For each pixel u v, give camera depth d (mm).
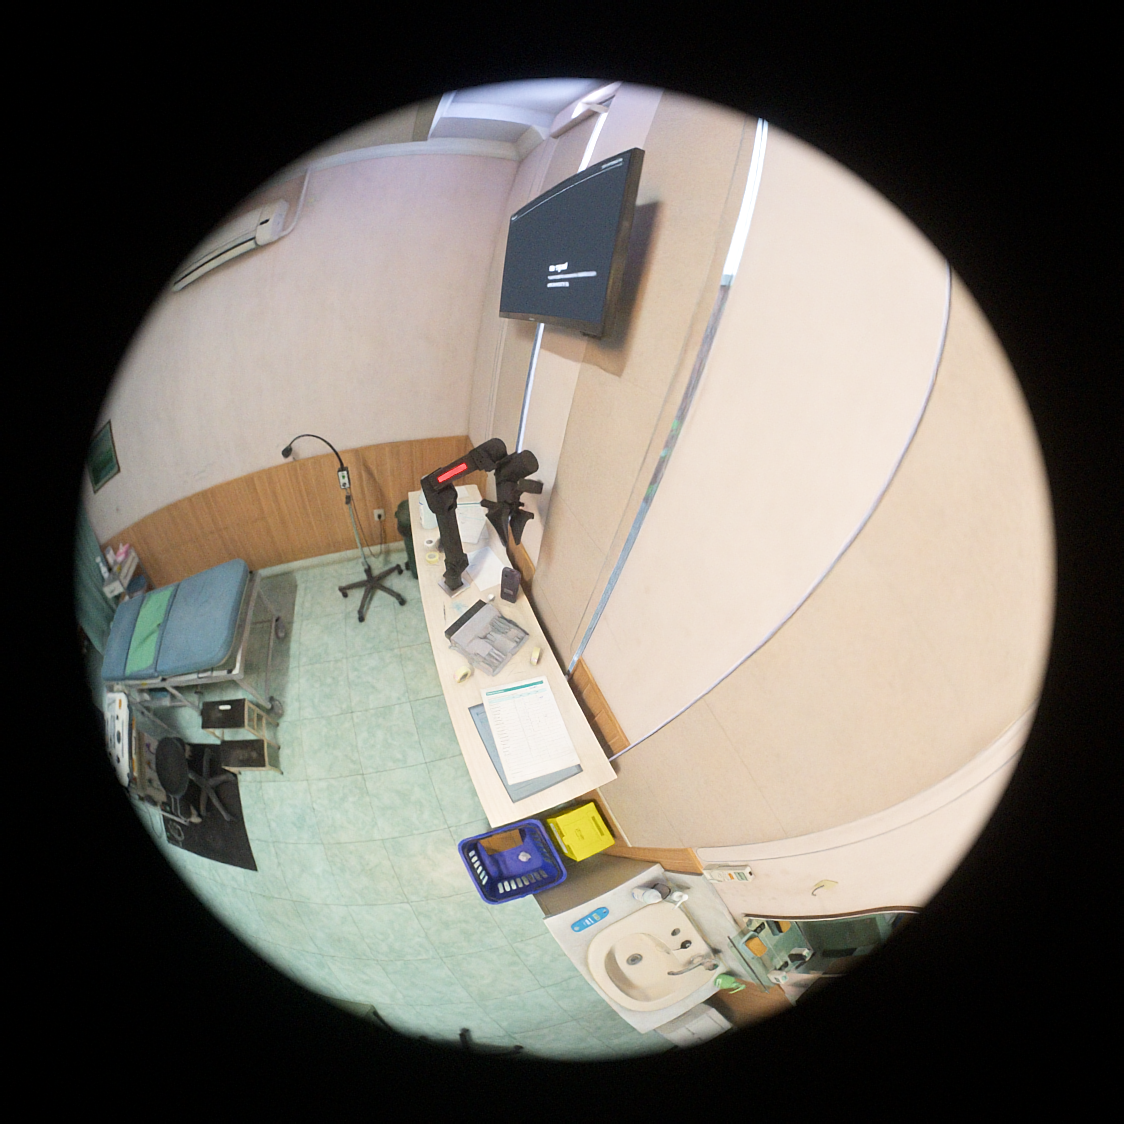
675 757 619
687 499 535
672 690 649
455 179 634
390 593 2057
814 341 241
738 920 382
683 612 592
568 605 995
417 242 930
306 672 1553
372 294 1070
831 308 192
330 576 2140
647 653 715
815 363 255
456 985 411
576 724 876
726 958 331
